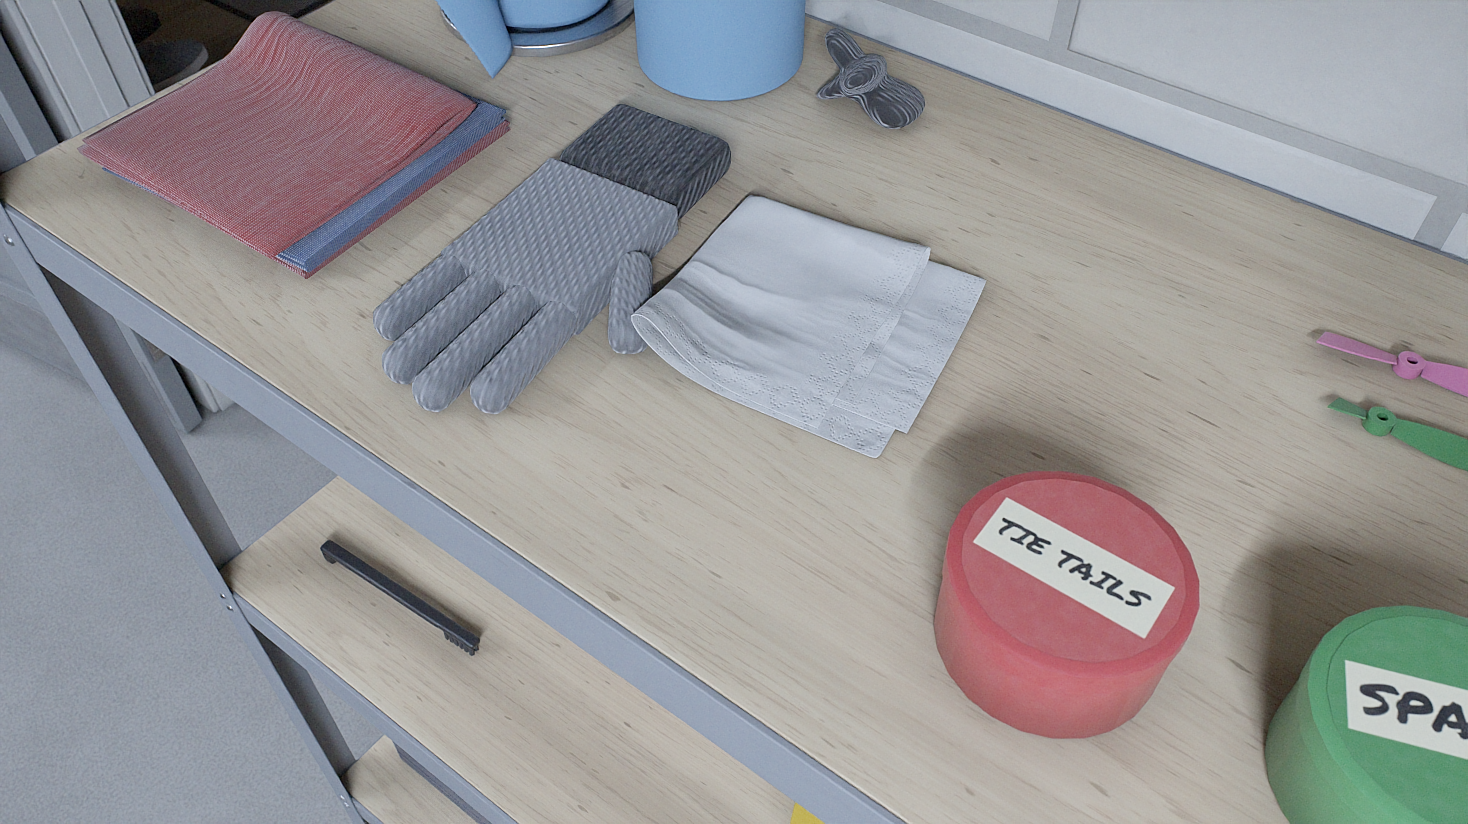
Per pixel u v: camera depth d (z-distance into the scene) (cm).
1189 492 52.9
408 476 53.8
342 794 126.5
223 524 96.6
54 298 71.8
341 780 127.9
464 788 86.2
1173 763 44.4
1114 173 68.4
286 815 178.7
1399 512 52.1
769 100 73.6
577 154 66.3
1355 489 52.9
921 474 53.7
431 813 125.4
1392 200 64.0
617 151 66.4
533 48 76.6
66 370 238.8
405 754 126.1
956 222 65.6
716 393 57.1
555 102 73.6
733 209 66.5
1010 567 44.0
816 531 51.6
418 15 80.6
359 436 55.4
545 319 57.7
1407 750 39.1
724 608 49.0
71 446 227.7
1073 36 69.7
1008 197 67.0
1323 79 62.3
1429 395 56.7
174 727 188.5
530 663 92.3
